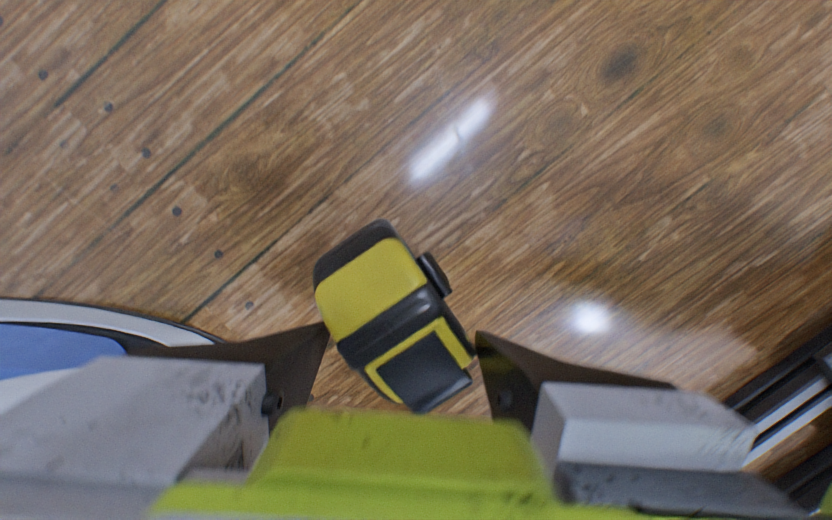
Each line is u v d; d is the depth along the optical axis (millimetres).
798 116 171
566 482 57
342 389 188
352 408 190
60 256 179
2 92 168
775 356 187
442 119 171
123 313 178
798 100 170
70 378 60
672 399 66
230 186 174
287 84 168
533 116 171
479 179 174
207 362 68
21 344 148
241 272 180
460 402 189
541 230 178
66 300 181
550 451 63
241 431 60
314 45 166
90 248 178
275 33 165
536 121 171
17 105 169
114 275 180
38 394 56
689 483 57
